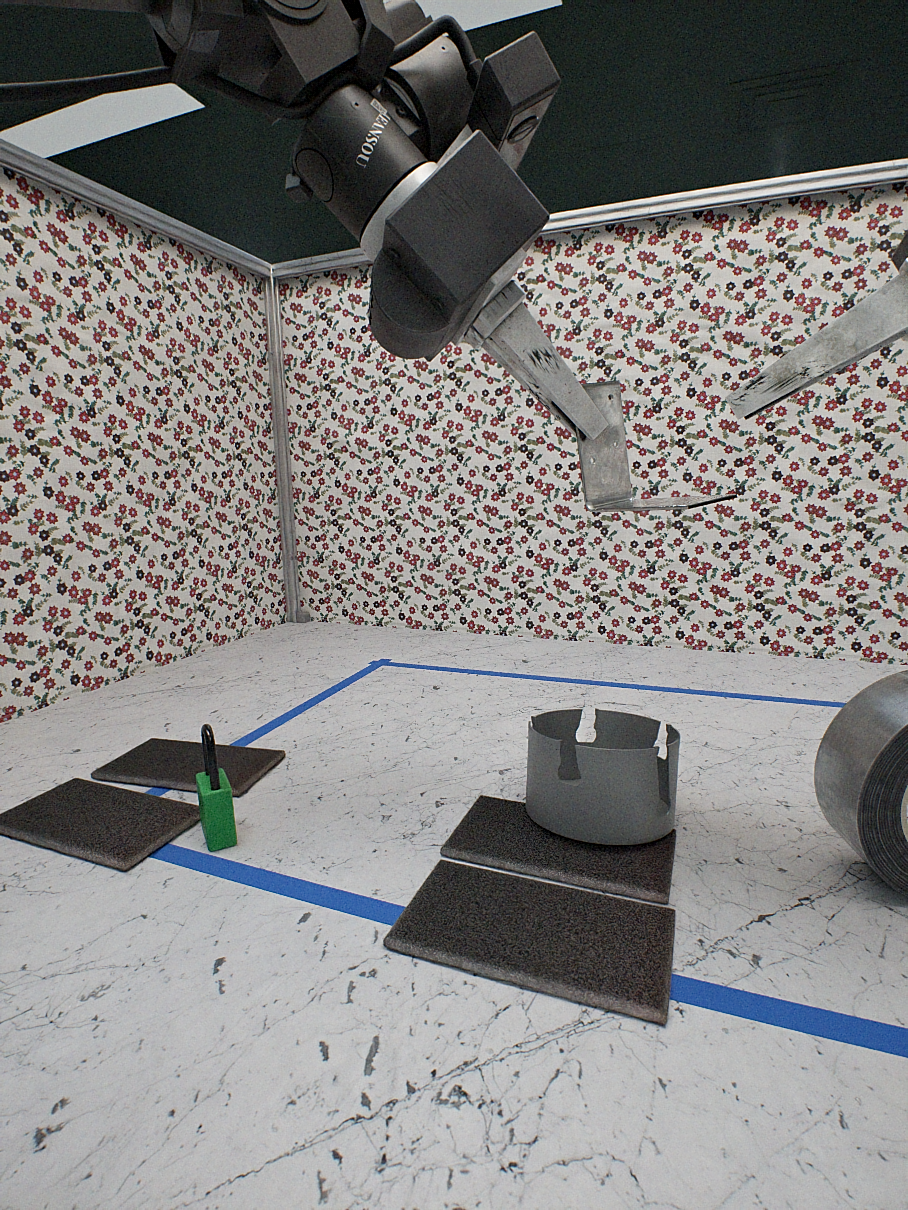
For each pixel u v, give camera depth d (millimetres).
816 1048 269
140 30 2274
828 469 805
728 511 859
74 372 735
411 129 327
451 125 342
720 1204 210
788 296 784
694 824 453
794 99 2762
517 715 673
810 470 813
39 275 687
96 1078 262
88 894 385
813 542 828
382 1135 238
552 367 353
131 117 2815
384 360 1004
